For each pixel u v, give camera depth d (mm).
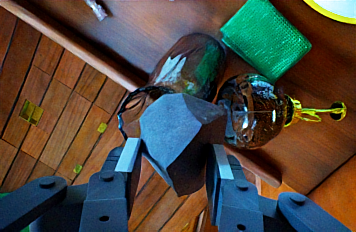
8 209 97
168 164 128
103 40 455
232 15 406
